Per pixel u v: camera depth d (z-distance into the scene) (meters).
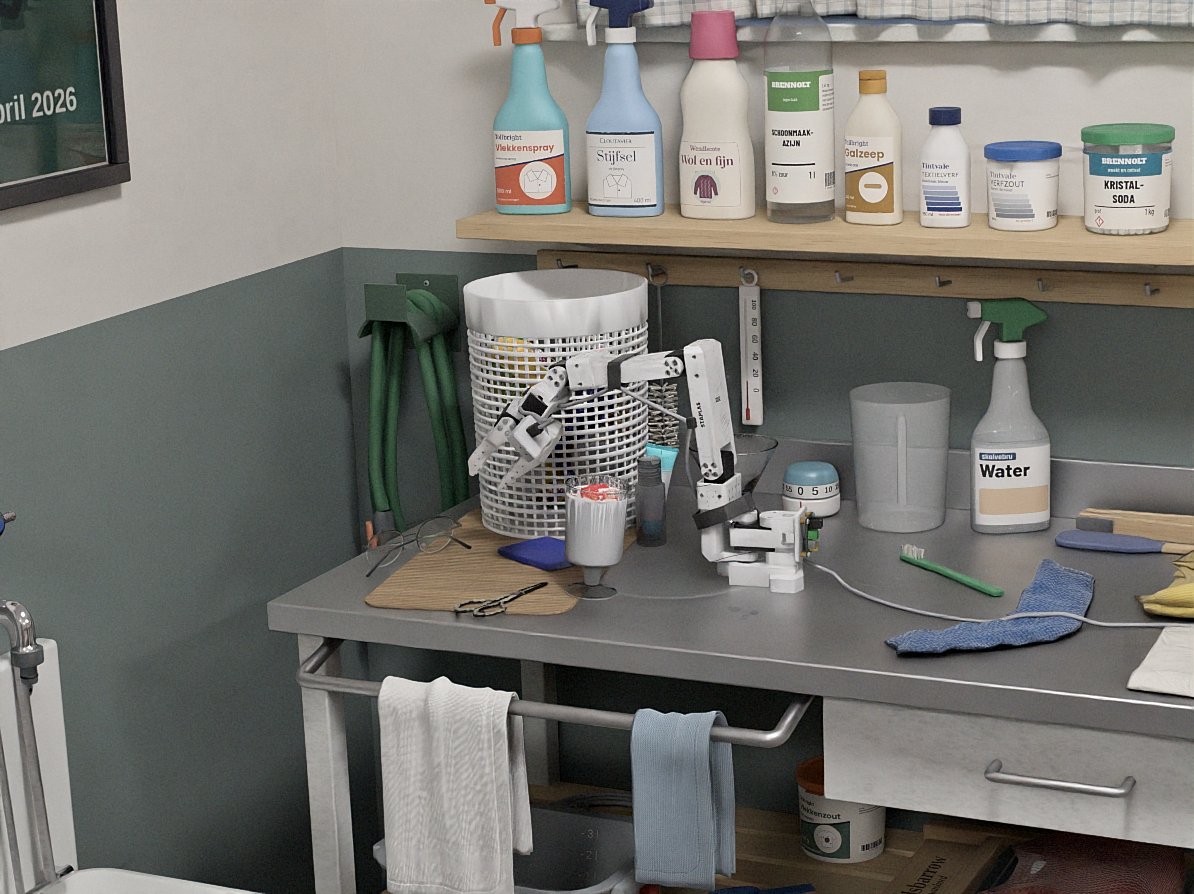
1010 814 2.390
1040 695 2.316
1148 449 2.838
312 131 3.160
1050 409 2.878
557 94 3.059
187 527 2.972
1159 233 2.666
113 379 2.821
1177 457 2.826
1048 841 2.849
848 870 2.923
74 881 2.741
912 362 2.938
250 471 3.086
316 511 3.231
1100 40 2.721
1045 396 2.877
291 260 3.136
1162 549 2.730
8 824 2.630
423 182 3.169
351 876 2.779
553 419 2.628
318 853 2.761
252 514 3.096
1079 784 2.313
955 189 2.739
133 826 2.915
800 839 3.028
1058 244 2.643
